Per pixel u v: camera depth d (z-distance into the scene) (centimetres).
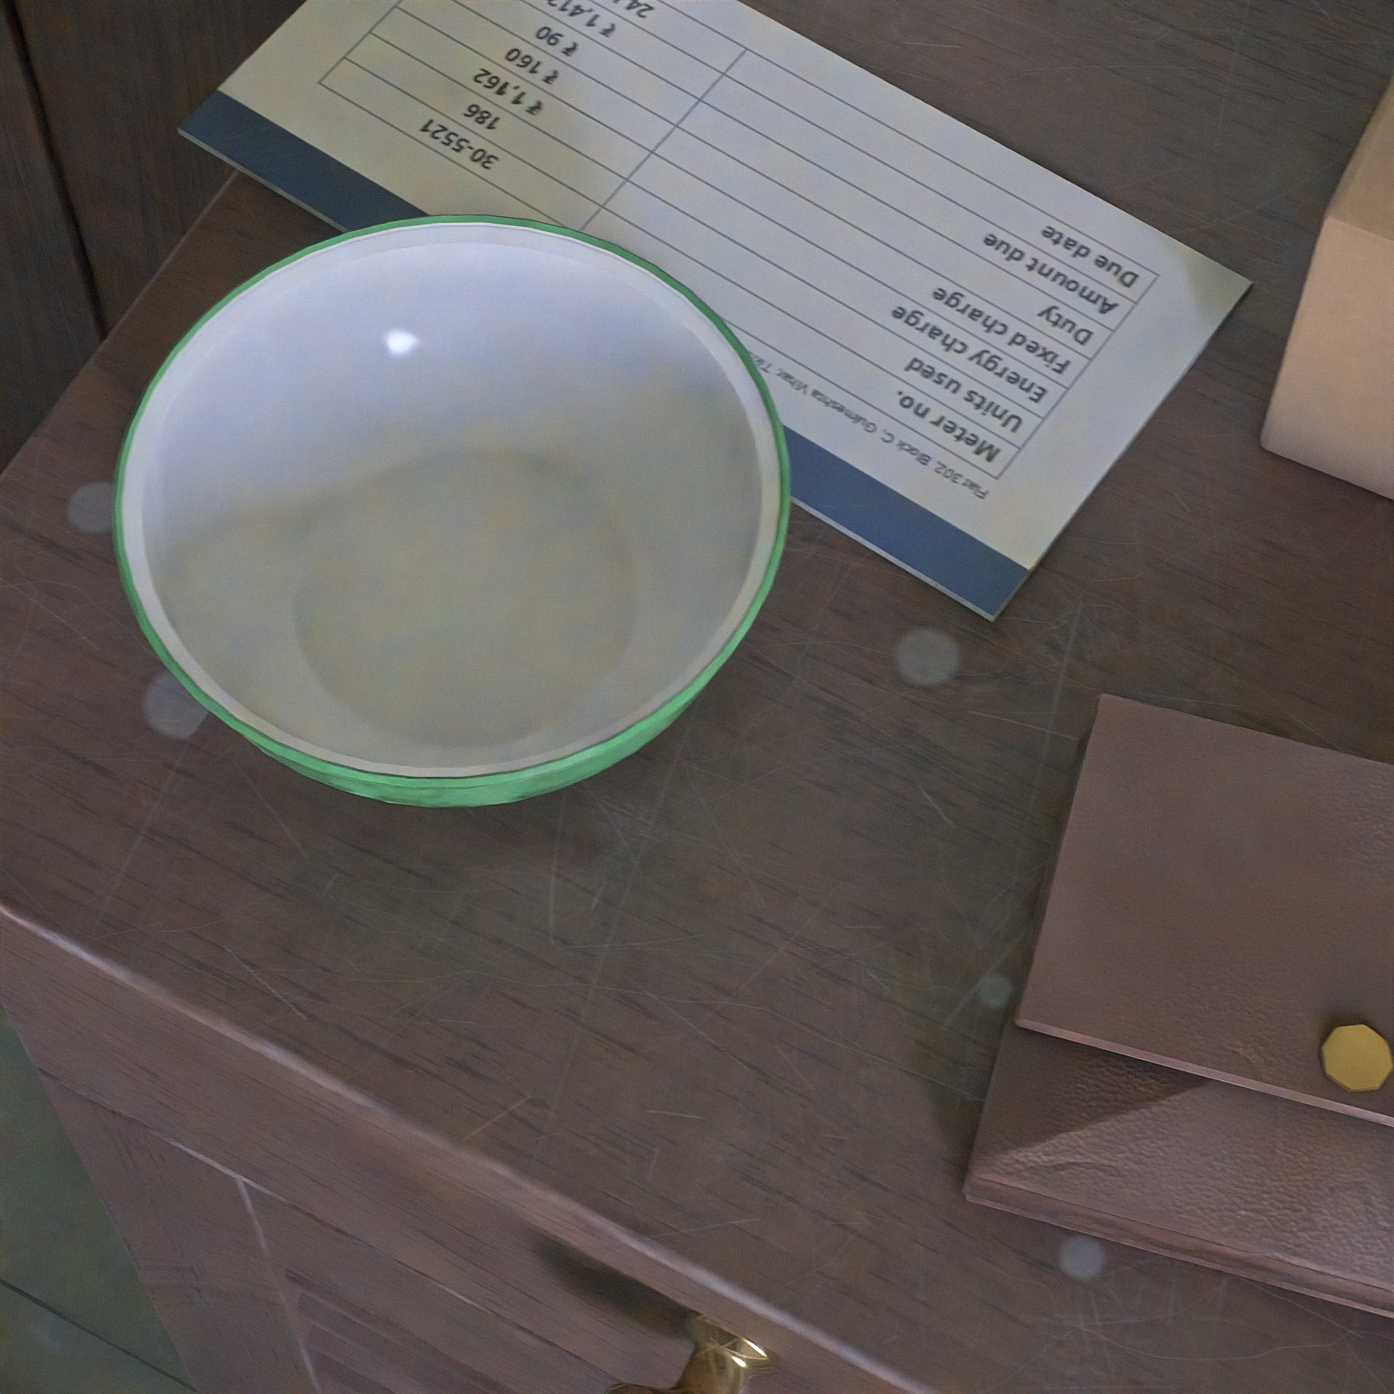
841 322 59.3
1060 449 57.9
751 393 54.1
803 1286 50.1
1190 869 51.6
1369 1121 49.9
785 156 61.4
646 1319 59.4
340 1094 52.0
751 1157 51.2
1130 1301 49.9
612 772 54.8
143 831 54.2
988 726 55.2
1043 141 61.8
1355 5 63.5
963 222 60.5
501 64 62.6
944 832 54.2
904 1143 51.3
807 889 53.6
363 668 55.6
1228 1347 49.6
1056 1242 50.4
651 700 51.2
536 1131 51.4
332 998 52.6
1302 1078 49.7
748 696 55.5
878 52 63.0
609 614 56.2
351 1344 75.8
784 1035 52.3
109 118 107.2
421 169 61.2
